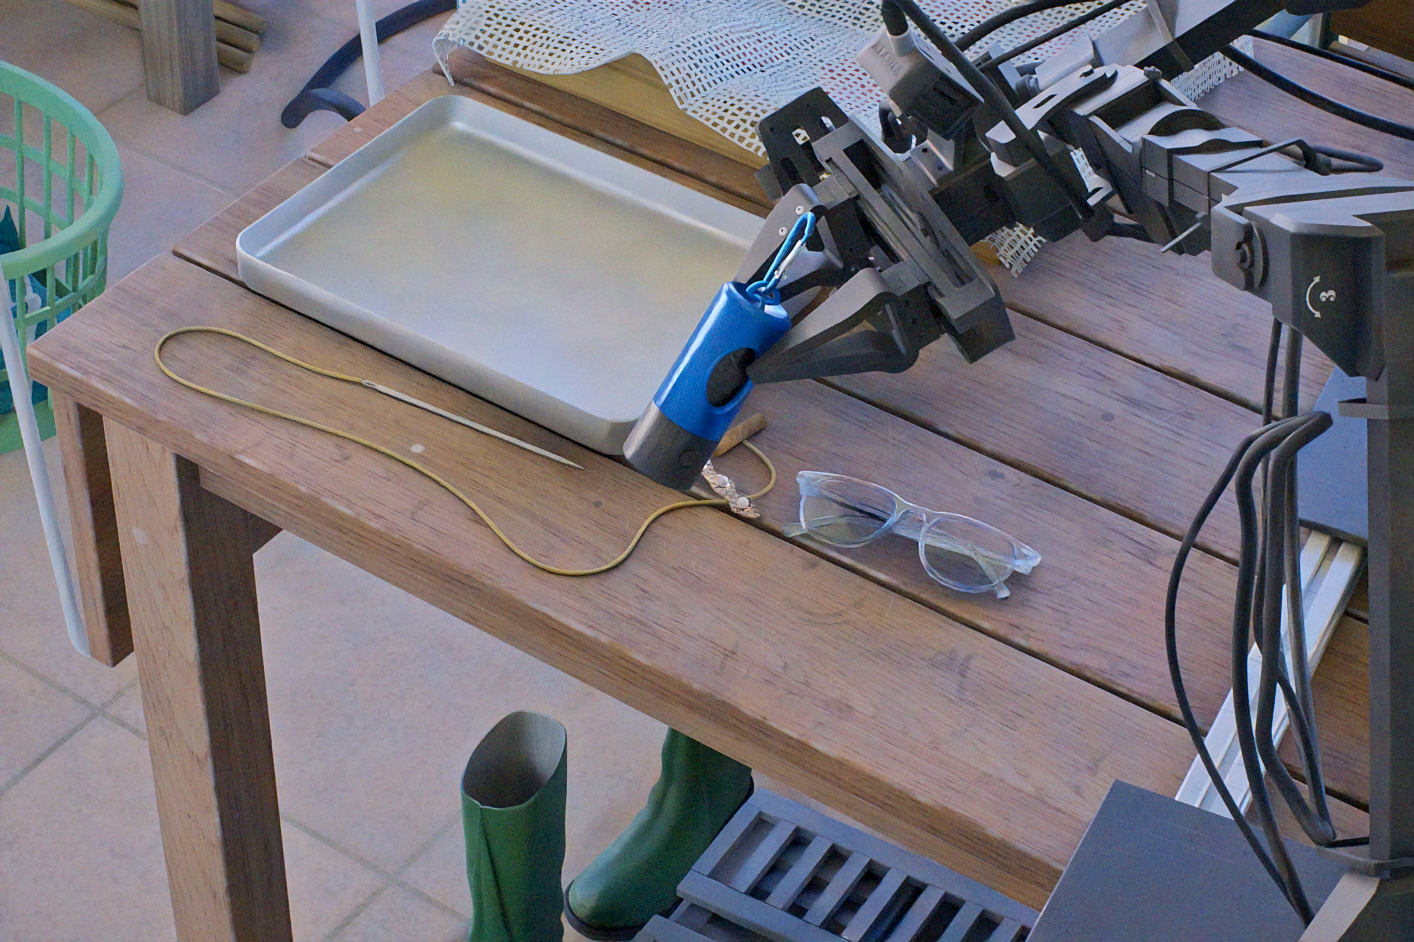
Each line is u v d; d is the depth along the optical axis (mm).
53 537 2528
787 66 1999
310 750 2565
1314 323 1117
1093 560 1641
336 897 2437
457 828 2500
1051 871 1472
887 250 1456
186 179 3219
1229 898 1403
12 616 2683
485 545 1637
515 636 1705
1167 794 1505
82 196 2912
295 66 3396
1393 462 1115
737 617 1598
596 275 1825
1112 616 1606
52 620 2681
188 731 1939
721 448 1696
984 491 1683
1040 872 1477
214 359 1757
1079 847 1426
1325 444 1665
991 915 2247
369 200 1880
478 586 1622
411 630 2684
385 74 3387
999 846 1484
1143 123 1380
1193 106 1367
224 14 3453
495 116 1920
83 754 2553
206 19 3275
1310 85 2020
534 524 1652
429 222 1863
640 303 1804
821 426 1724
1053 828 1486
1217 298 1829
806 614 1602
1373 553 1139
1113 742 1533
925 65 1349
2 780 2526
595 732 2592
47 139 2927
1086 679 1575
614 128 1955
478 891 2216
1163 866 1418
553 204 1881
